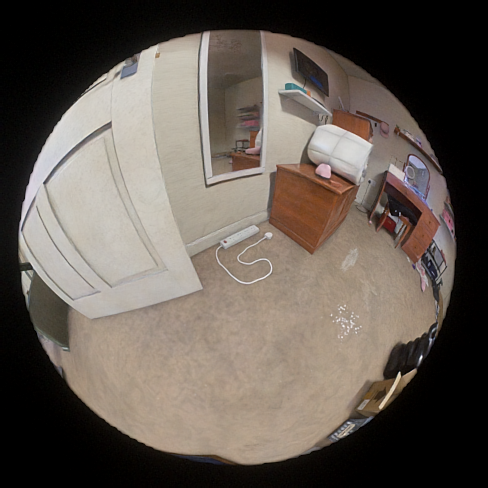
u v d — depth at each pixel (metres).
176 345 0.485
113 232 0.298
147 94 0.106
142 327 0.519
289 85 0.334
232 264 0.816
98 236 0.273
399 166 0.622
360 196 1.501
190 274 0.571
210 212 0.767
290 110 0.549
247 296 0.674
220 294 0.683
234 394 0.335
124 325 0.503
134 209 0.303
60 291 0.224
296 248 0.900
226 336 0.533
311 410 0.210
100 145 0.133
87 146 0.109
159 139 0.367
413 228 0.627
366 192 1.373
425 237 0.430
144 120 0.156
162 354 0.441
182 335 0.523
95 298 0.389
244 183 0.779
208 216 0.776
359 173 0.542
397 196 0.872
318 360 0.409
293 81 0.354
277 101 0.468
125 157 0.194
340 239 0.967
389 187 0.946
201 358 0.454
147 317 0.563
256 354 0.471
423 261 0.538
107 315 0.503
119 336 0.449
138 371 0.342
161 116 0.299
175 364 0.417
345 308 0.572
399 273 0.648
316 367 0.385
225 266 0.806
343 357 0.381
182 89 0.245
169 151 0.428
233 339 0.523
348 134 0.549
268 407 0.274
